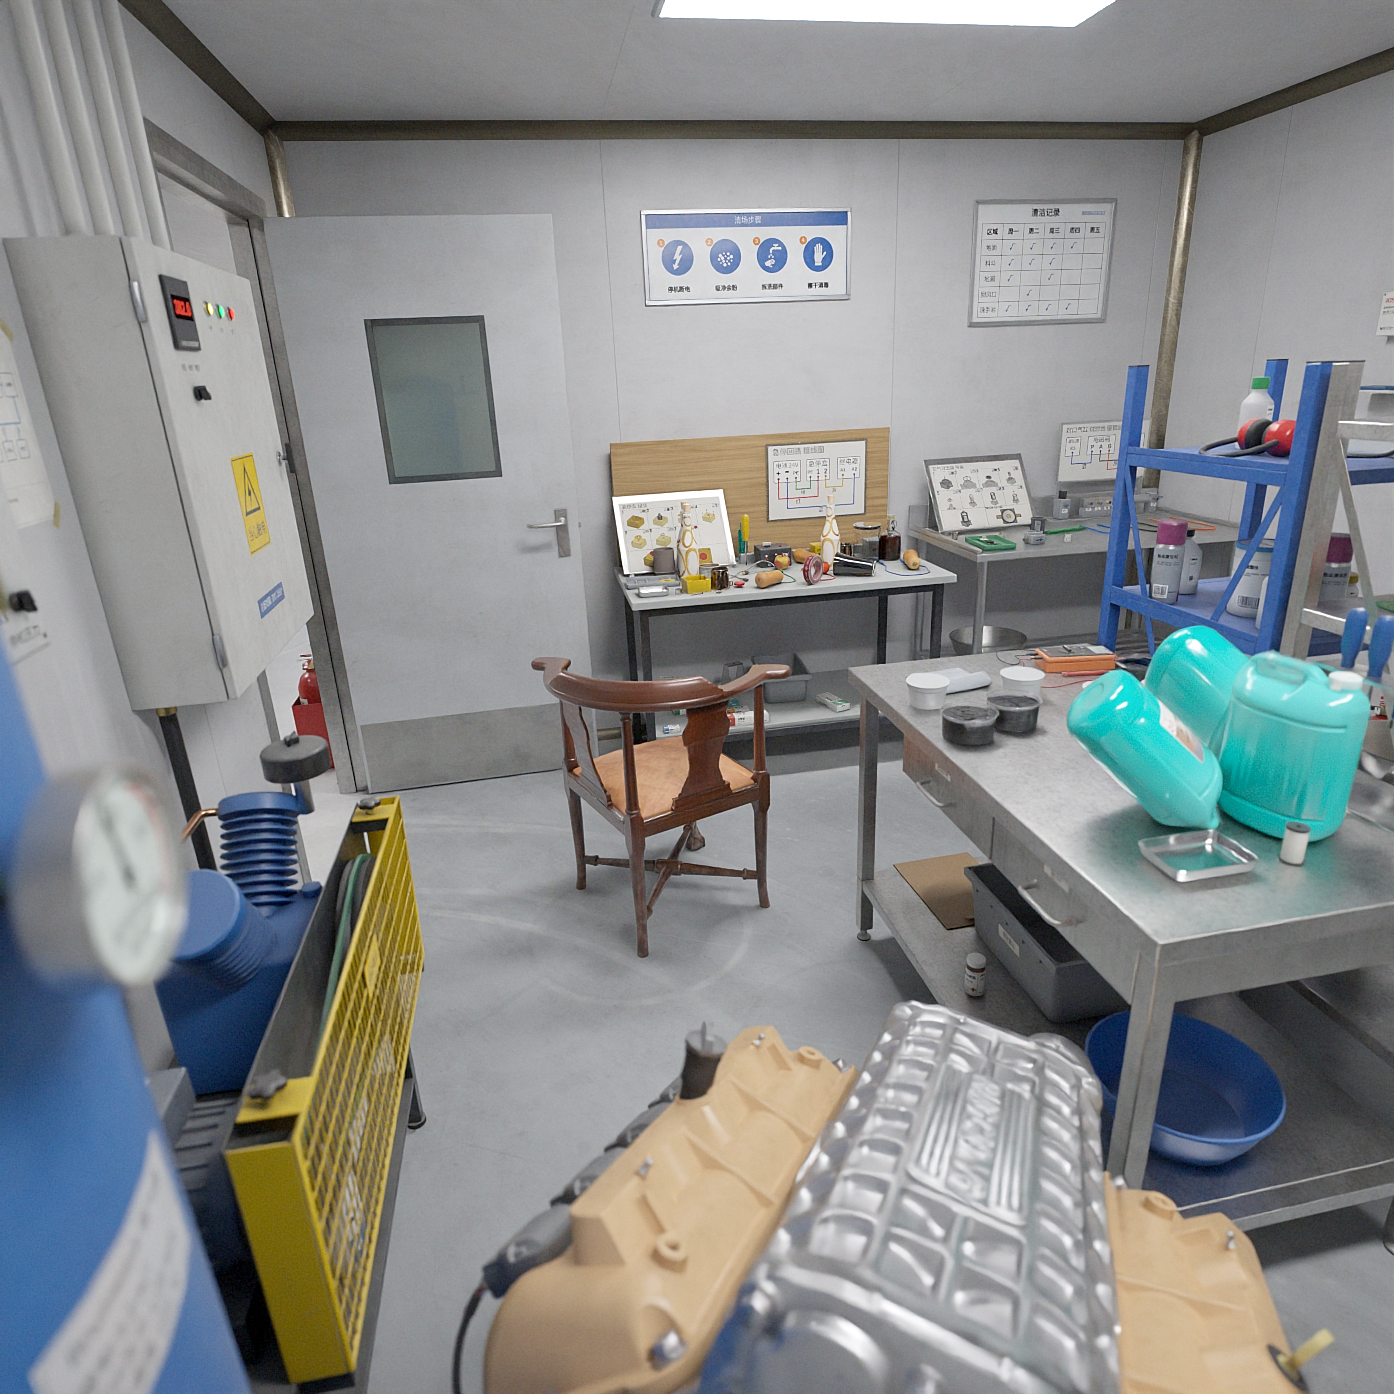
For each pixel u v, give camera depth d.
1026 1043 1.233
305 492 3.152
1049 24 2.399
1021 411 3.844
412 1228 1.695
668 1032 2.174
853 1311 0.661
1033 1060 1.194
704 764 2.360
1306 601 1.706
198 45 2.291
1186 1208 1.447
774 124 3.277
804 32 2.408
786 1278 0.681
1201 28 2.498
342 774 3.505
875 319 3.601
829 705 3.524
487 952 2.510
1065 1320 0.707
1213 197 3.539
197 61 2.351
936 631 3.386
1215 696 1.549
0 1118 0.375
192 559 1.579
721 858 2.941
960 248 3.571
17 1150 0.383
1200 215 3.616
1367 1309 1.471
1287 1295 1.499
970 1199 0.817
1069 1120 1.085
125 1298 0.450
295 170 3.068
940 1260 0.744
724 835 3.086
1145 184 3.624
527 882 2.852
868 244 3.501
